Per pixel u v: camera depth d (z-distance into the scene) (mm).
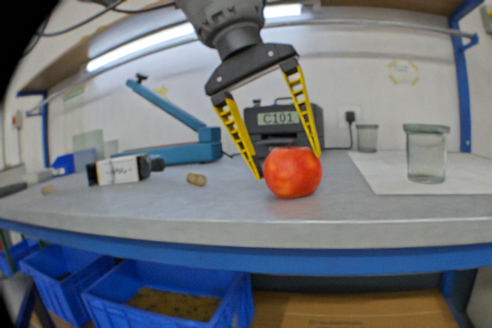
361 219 257
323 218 266
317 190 380
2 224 462
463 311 1120
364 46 911
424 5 740
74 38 1055
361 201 317
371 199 323
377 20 710
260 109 725
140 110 1109
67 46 1075
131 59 858
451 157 731
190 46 1003
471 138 883
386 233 254
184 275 1003
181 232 289
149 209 324
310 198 341
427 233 248
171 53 1021
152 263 1014
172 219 287
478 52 819
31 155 1333
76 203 381
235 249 323
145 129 1128
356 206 298
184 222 285
